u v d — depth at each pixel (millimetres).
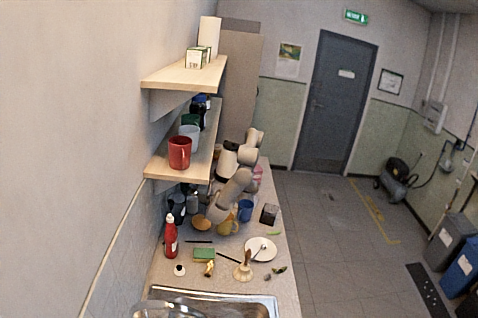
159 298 804
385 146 3489
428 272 1981
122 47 491
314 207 2940
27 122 237
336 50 2886
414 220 2823
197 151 967
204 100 1085
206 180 805
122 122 572
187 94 767
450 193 2262
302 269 2078
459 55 2071
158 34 733
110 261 524
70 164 357
